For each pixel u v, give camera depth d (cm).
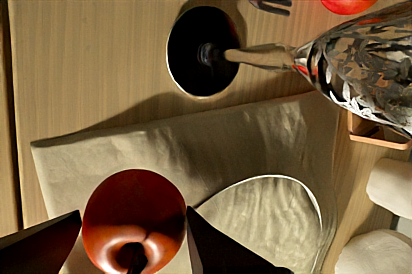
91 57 20.0
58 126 20.0
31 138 19.3
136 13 20.9
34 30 17.8
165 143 23.7
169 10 22.1
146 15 21.3
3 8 22.0
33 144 19.4
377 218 51.5
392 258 41.6
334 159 39.0
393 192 42.3
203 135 25.8
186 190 24.9
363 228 49.4
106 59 20.6
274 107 29.4
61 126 20.1
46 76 18.9
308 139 32.7
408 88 9.4
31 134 19.2
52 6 18.0
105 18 19.9
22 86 18.3
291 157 31.3
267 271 8.6
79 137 20.9
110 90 21.3
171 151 24.0
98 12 19.5
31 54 18.1
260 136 28.7
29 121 19.0
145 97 22.8
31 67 18.3
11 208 22.0
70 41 19.1
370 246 44.2
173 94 24.0
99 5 19.5
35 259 12.4
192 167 25.1
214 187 26.2
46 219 21.1
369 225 50.4
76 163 21.2
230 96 27.2
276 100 29.5
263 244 32.3
